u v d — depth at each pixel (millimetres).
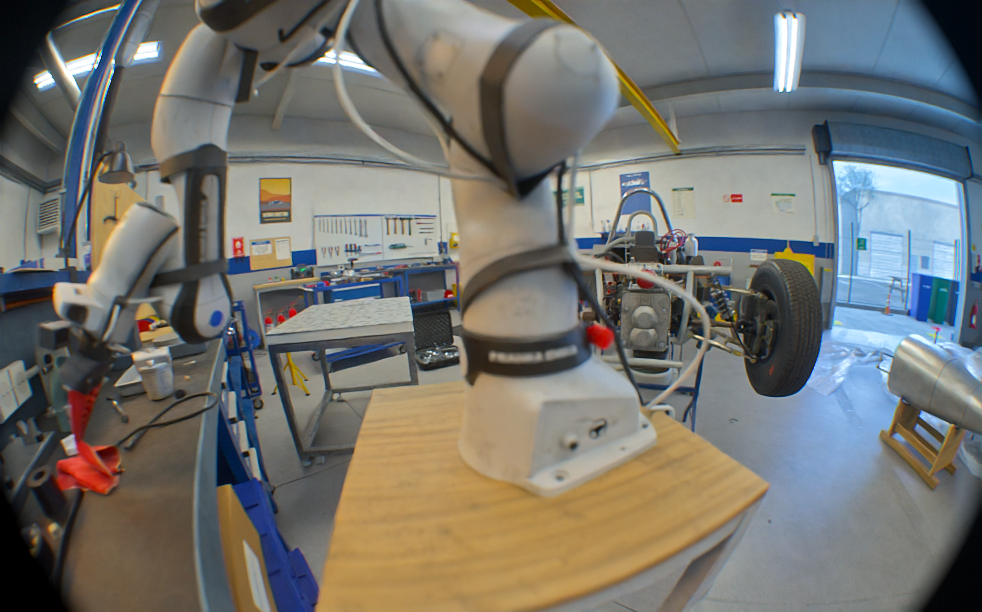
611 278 2552
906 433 574
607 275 2562
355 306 1926
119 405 315
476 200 278
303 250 4047
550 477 248
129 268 189
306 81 2732
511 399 251
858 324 2885
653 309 943
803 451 1067
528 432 243
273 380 2526
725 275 1109
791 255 3055
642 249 1356
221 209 267
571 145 193
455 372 2796
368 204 4713
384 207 4929
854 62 1030
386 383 2297
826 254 2887
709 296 4215
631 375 317
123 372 472
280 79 2503
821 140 2365
